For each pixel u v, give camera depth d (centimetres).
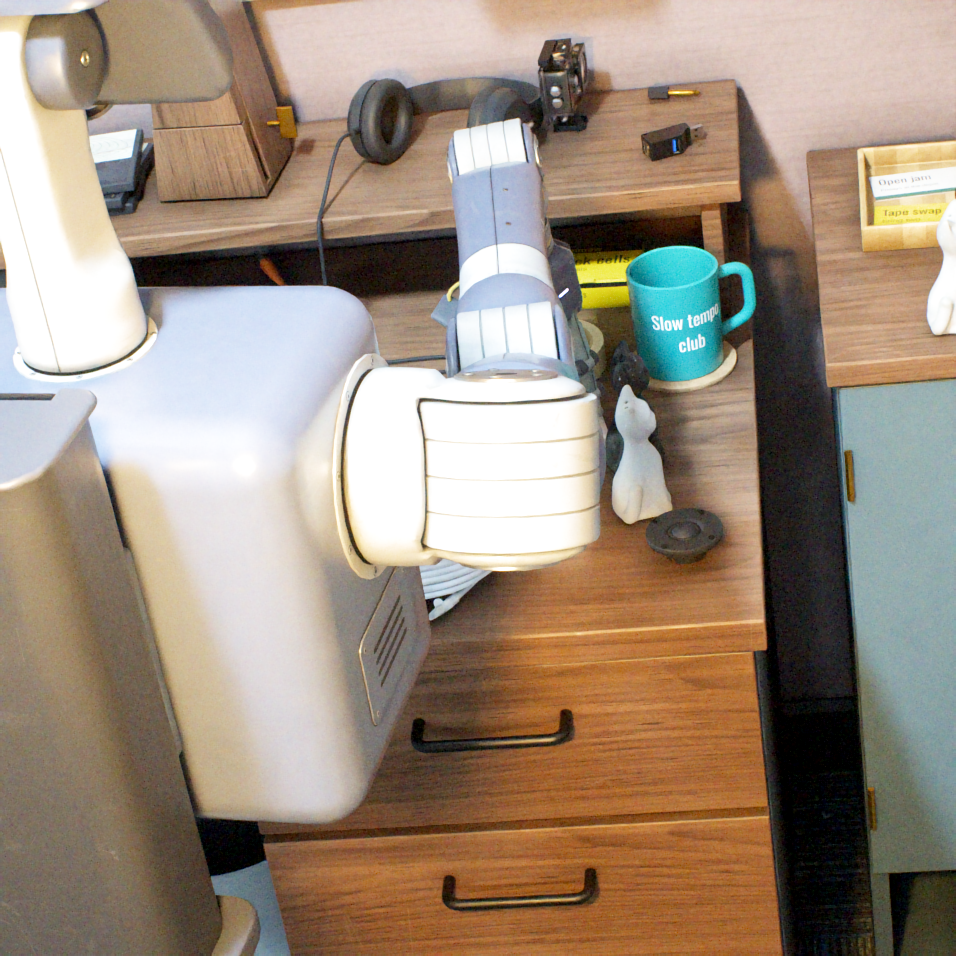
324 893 204.8
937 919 249.0
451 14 234.2
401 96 227.7
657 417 210.1
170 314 134.2
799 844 270.3
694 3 231.5
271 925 245.9
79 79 121.7
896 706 221.4
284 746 131.7
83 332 128.2
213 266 248.1
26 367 131.0
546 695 191.2
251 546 124.4
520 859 200.9
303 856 202.7
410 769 196.5
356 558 132.1
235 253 250.6
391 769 196.7
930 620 215.8
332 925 206.8
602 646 185.5
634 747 193.3
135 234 223.2
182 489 123.4
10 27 120.3
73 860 125.5
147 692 125.1
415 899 204.4
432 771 196.5
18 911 128.8
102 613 119.6
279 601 126.3
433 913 205.1
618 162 221.3
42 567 115.5
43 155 122.9
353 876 203.5
